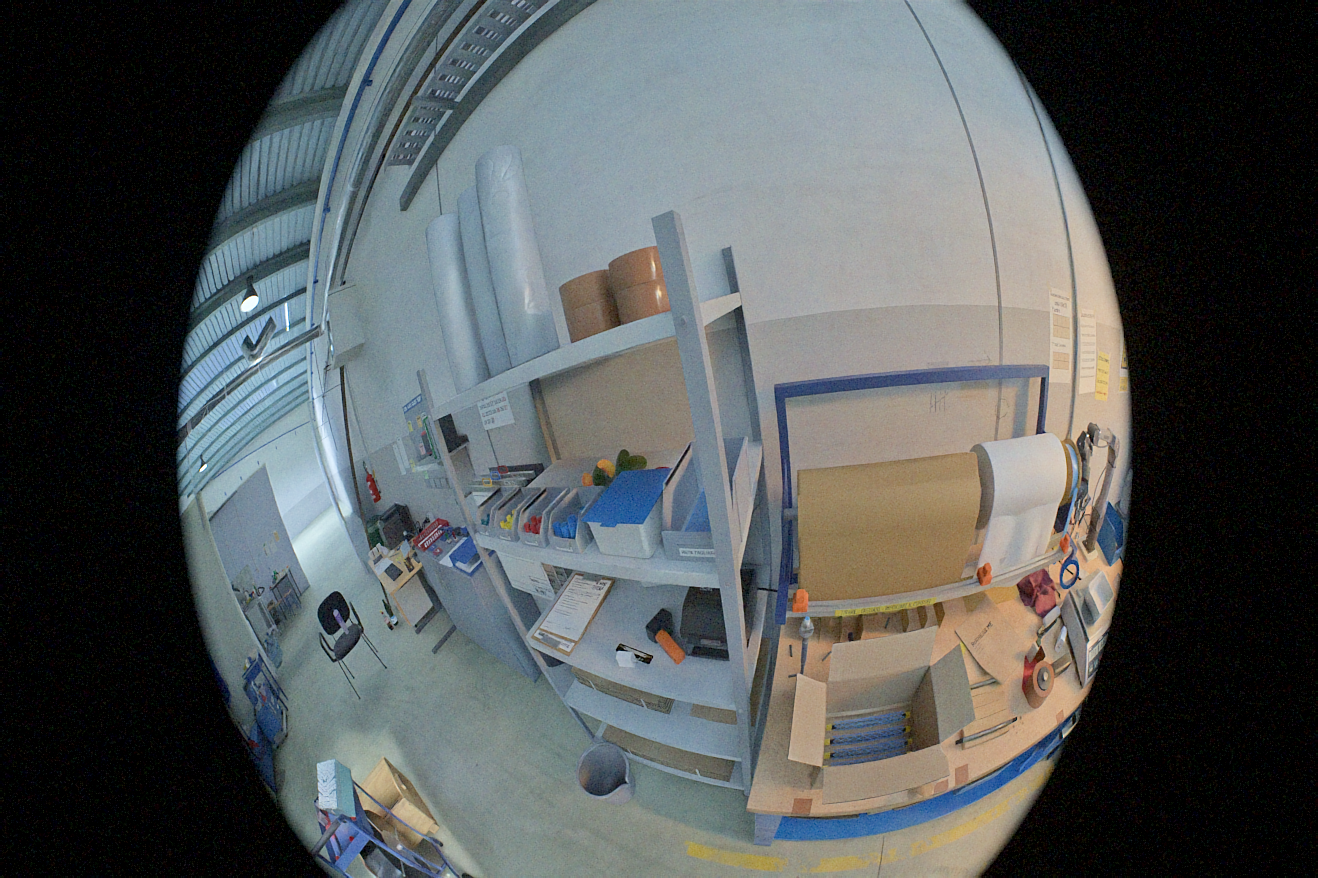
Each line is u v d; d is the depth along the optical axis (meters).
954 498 0.469
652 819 1.017
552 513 0.798
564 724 1.605
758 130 0.651
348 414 3.659
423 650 2.267
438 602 2.805
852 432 0.860
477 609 1.770
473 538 0.966
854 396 0.822
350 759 0.929
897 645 0.482
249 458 6.489
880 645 0.502
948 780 0.235
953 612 0.594
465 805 1.014
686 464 0.766
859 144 0.537
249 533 2.039
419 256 1.404
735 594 0.565
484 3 0.585
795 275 0.782
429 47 0.765
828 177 0.626
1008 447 0.400
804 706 0.509
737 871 0.679
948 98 0.274
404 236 1.419
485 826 0.920
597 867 0.789
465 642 2.357
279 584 2.780
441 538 2.169
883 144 0.498
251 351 1.856
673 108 0.708
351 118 1.204
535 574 1.529
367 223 1.630
